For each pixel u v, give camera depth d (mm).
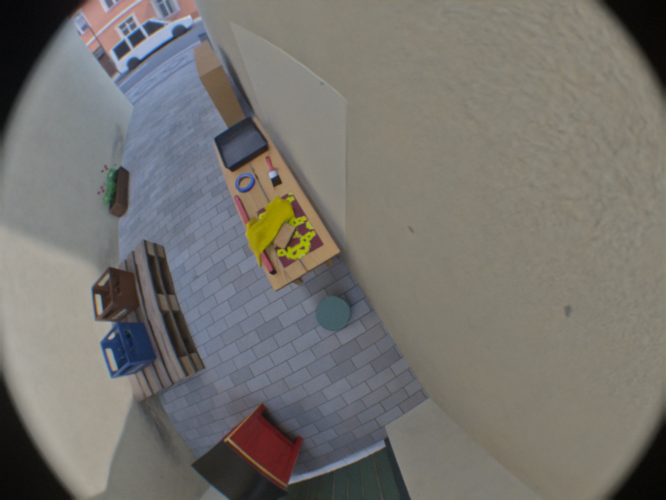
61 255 708
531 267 151
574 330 112
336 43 203
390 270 604
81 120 922
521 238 150
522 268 163
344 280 1499
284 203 952
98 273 1165
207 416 1216
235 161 1006
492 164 143
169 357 1076
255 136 1069
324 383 1321
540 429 178
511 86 84
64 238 771
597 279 80
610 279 68
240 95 2073
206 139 1887
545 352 158
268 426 1084
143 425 848
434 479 544
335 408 1272
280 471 768
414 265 425
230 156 1030
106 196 1523
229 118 1669
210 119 1979
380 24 130
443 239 280
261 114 1332
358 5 125
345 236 958
